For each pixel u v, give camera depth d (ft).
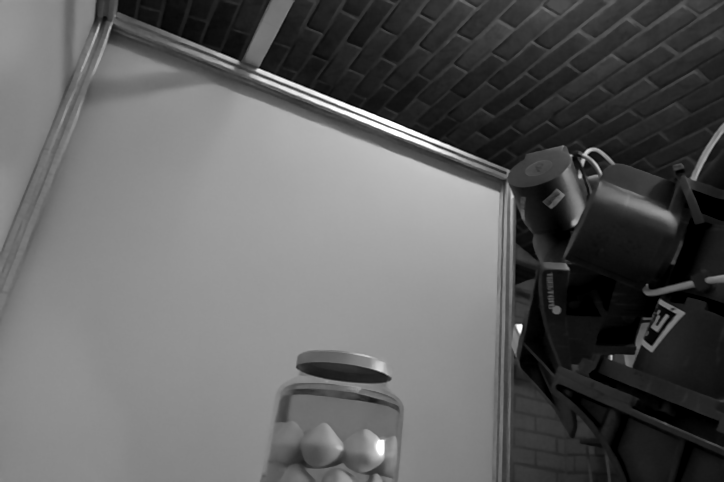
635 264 1.185
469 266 4.424
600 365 1.171
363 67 7.145
